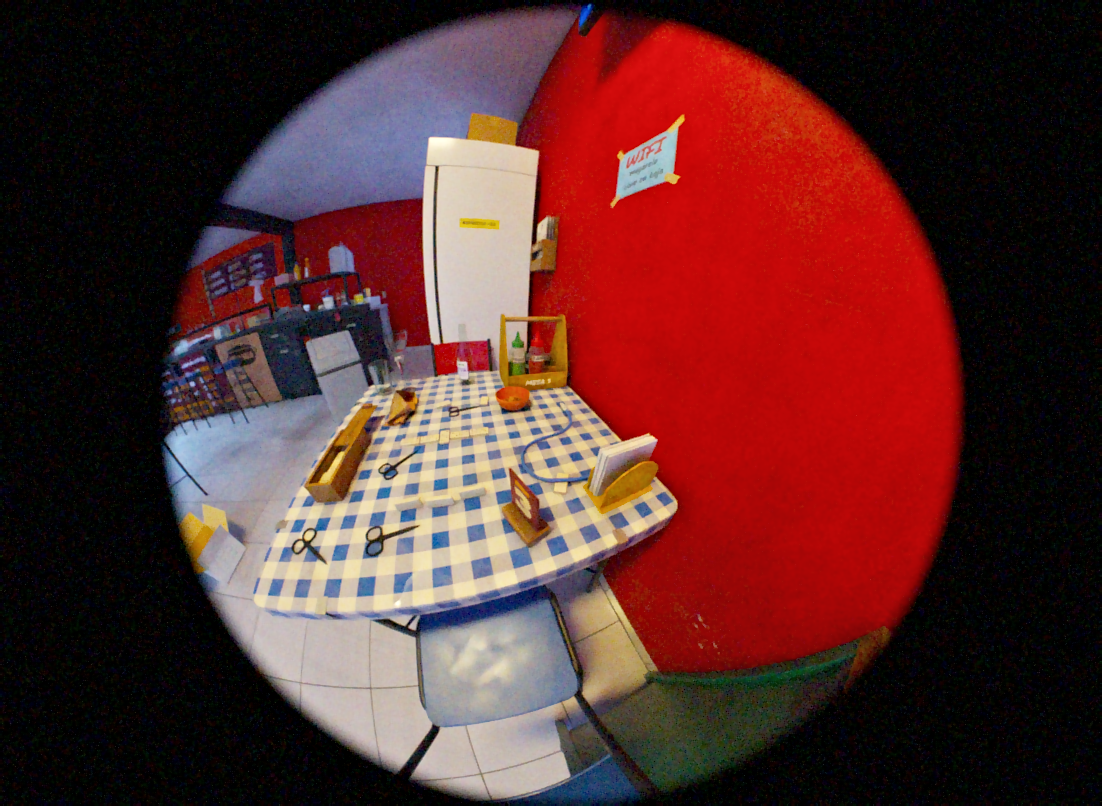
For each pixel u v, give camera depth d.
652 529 0.350
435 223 0.737
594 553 0.290
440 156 0.561
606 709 0.356
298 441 1.177
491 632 0.336
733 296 0.251
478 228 0.819
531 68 0.475
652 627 0.473
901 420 0.078
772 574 0.206
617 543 0.307
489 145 0.605
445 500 0.324
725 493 0.301
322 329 1.299
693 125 0.182
